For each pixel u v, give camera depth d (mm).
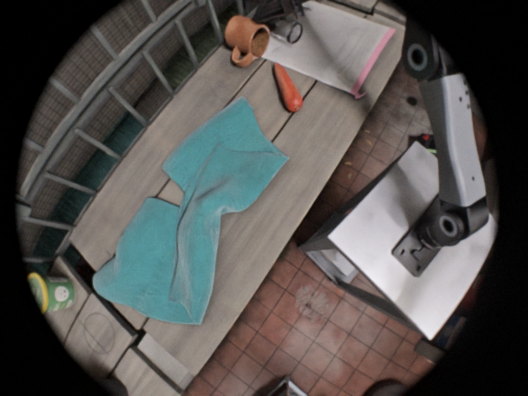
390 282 402
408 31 234
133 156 512
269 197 442
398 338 1135
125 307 422
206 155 473
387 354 1120
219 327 391
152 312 403
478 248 388
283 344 1214
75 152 2277
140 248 414
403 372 1074
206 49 2783
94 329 417
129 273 398
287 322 1245
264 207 438
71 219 2403
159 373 388
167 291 412
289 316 1251
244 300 398
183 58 2726
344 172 1428
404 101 1506
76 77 1830
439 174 306
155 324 406
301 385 1140
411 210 430
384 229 429
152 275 418
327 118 471
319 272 1293
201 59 2762
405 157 460
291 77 512
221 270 418
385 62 493
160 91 2858
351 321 1199
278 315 1260
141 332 1794
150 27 399
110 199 491
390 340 1139
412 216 427
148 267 418
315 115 477
